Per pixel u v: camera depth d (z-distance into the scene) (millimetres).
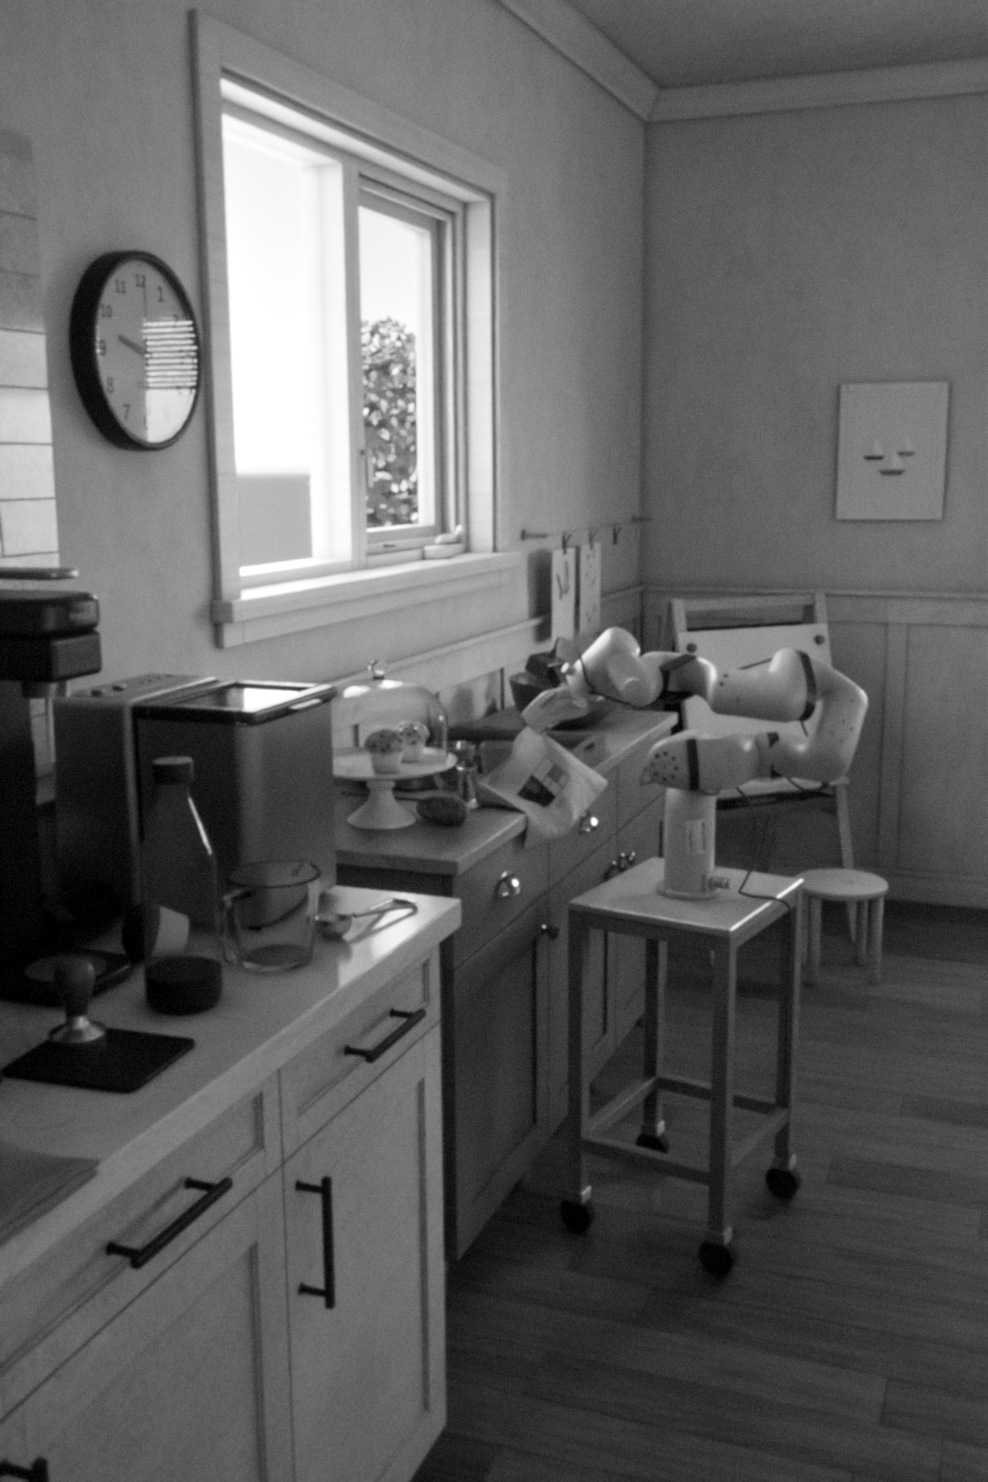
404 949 1801
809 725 4549
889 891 5012
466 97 3426
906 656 4862
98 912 1790
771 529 4947
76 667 1564
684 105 4768
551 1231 2870
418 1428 2036
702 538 5037
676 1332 2534
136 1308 1350
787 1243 2820
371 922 1872
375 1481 1921
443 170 3316
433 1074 2004
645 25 4071
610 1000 3402
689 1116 3369
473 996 2571
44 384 2052
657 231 4904
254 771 1779
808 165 4696
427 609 3395
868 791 4989
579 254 4288
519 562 3834
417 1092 1975
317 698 1908
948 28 4119
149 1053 1446
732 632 4461
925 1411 2320
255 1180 1549
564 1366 2441
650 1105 3119
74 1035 1460
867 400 4742
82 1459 1298
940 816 4917
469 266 3649
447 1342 2510
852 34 4171
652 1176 3088
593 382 4494
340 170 3015
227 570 2525
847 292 4723
